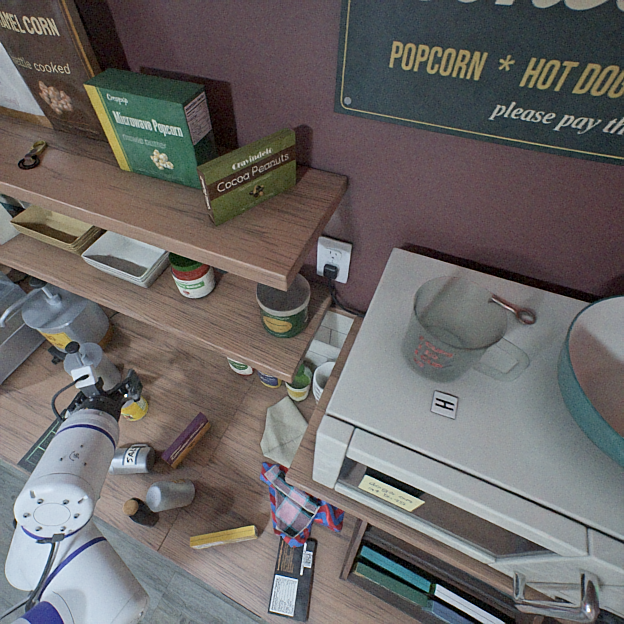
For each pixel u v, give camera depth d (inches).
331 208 22.73
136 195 23.22
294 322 28.64
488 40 15.90
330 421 17.60
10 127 28.50
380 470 17.34
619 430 16.75
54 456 21.85
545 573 18.29
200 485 40.30
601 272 21.74
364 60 18.40
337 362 30.91
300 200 22.56
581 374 18.18
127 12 22.16
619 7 13.87
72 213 23.39
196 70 23.00
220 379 47.82
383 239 26.76
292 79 20.90
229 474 40.92
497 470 16.07
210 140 22.42
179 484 37.64
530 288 22.04
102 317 49.04
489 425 17.24
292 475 25.72
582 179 18.57
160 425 44.36
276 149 20.60
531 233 21.72
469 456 16.44
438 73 17.50
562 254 21.89
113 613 20.26
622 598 16.10
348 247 28.36
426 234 24.87
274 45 19.95
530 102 16.87
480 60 16.50
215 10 19.93
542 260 22.71
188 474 41.00
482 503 15.40
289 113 22.52
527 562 18.30
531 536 15.37
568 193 19.30
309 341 30.01
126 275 31.75
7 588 64.58
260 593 34.66
